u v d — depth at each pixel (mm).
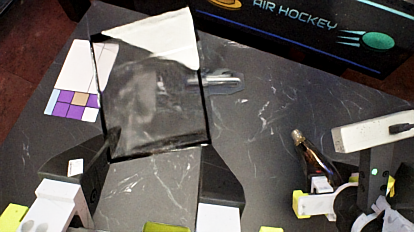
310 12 752
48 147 482
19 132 499
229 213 111
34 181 453
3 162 471
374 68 814
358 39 751
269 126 484
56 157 125
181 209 425
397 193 224
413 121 219
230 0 855
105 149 143
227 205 113
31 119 511
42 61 1491
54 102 526
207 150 153
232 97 515
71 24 1615
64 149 479
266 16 844
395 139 220
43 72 1454
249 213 418
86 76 551
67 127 500
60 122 505
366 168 241
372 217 252
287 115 493
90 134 491
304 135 473
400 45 697
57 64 571
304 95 511
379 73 821
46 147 482
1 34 1612
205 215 109
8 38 1592
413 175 211
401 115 221
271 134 477
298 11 770
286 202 423
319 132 475
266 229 106
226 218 109
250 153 463
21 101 1373
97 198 137
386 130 222
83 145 140
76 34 609
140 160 465
